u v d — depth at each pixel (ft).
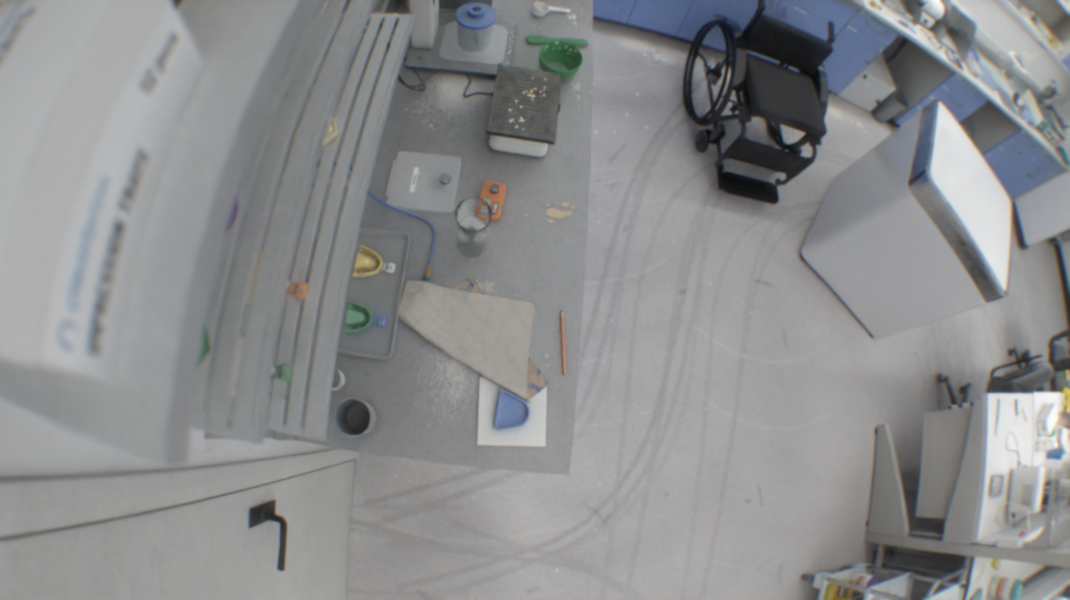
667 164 7.704
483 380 3.610
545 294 3.843
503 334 3.724
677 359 6.933
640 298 7.087
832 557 6.414
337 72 1.624
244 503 2.598
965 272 4.763
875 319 7.047
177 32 0.642
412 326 3.584
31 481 0.798
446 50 4.224
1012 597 3.243
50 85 0.396
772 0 6.569
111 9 0.437
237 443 2.514
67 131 0.429
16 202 0.356
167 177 0.721
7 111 0.379
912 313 6.194
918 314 6.086
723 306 7.217
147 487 1.474
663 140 7.816
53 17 0.425
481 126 4.141
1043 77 6.239
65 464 1.011
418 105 4.131
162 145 0.703
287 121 1.551
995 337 8.103
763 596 6.169
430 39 4.071
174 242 0.696
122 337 0.646
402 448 3.451
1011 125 6.955
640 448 6.571
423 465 6.210
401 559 5.862
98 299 0.572
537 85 3.909
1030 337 8.431
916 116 5.498
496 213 3.881
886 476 6.430
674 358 6.931
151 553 1.486
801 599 6.190
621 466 6.484
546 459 3.547
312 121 1.561
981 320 8.118
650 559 6.196
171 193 0.715
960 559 6.589
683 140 7.873
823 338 7.321
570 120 4.257
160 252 0.689
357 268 3.665
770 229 7.673
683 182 7.658
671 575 6.160
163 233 0.697
